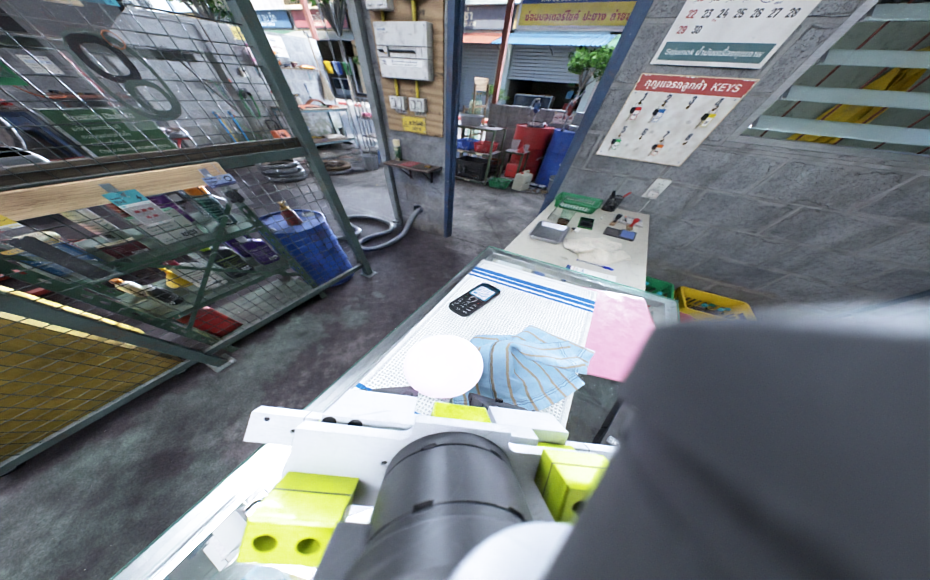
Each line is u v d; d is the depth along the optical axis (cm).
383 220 244.4
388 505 6.9
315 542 7.7
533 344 39.0
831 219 104.4
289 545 7.3
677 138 104.9
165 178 69.4
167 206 91.2
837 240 109.0
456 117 143.8
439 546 5.1
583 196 135.7
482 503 6.4
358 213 261.9
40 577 68.6
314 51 404.3
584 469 9.0
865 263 111.0
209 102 339.6
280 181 314.2
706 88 90.6
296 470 9.2
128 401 95.3
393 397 13.1
